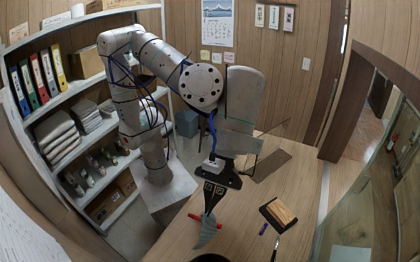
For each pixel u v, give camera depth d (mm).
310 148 987
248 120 388
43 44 744
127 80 605
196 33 1945
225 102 387
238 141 363
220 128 390
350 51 582
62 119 891
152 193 902
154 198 876
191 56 2138
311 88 1664
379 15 276
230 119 384
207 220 439
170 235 581
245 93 382
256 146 385
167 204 852
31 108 669
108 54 500
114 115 1273
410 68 166
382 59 281
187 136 2502
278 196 733
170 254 513
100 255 503
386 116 2952
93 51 943
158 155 857
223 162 360
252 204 708
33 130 786
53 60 692
